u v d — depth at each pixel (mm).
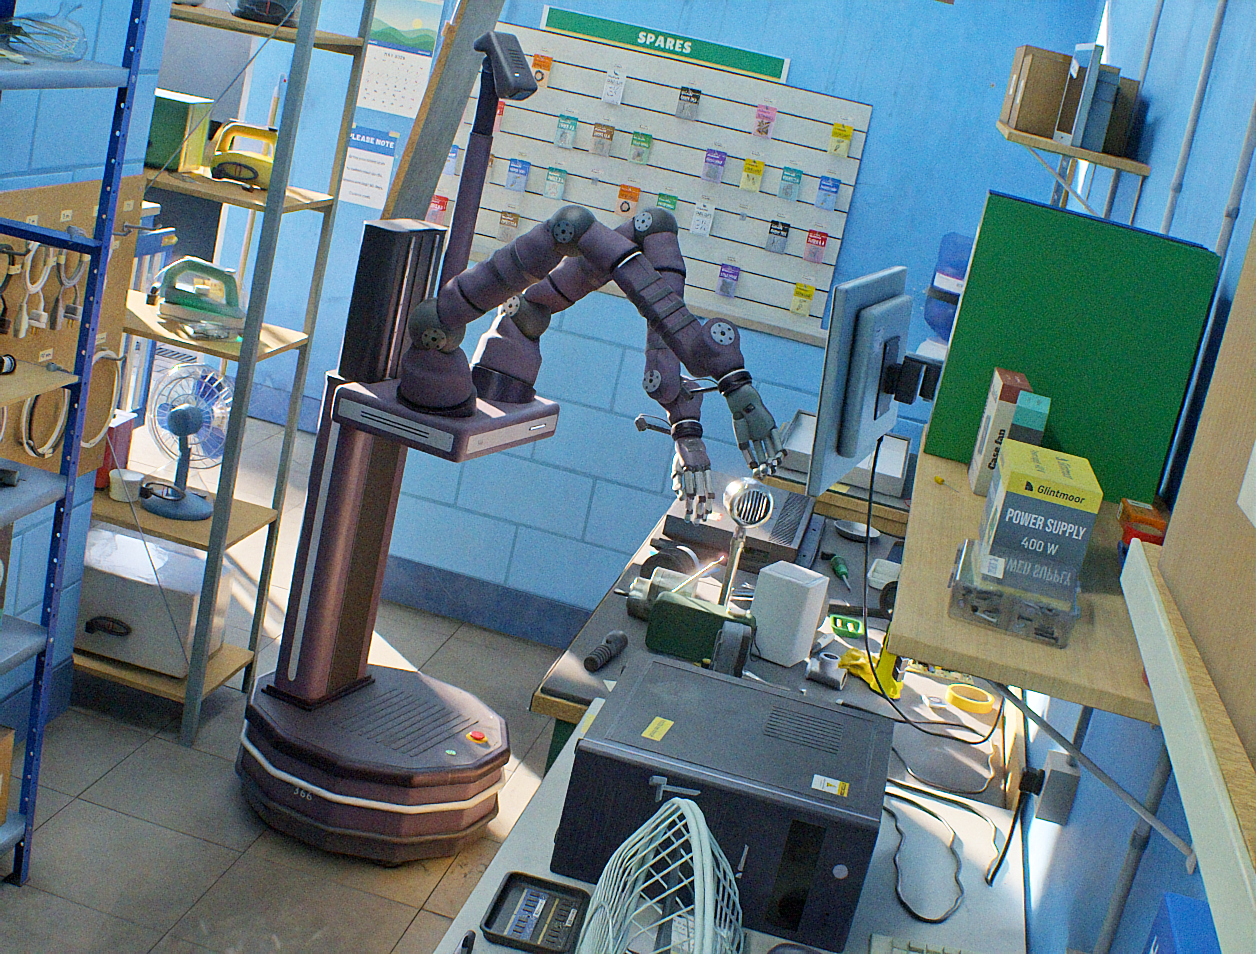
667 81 6601
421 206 5574
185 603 4232
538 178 6781
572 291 3877
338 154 4252
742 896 2196
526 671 5206
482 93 3688
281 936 3517
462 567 5461
